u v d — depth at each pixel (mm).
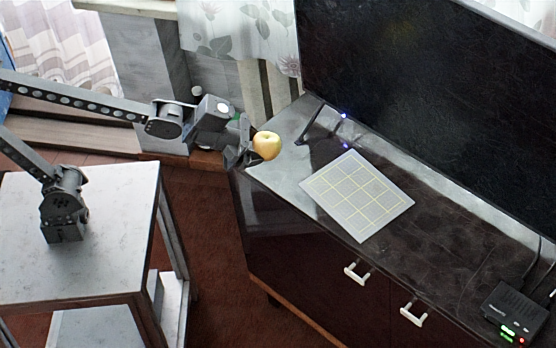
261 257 2346
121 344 2222
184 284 2490
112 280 1914
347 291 2095
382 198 2037
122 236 2005
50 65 3202
